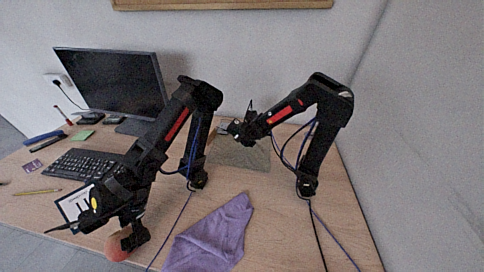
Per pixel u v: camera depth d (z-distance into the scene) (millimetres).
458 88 305
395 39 481
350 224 499
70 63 728
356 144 616
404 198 388
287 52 697
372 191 499
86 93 817
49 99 1265
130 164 350
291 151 747
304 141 422
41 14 829
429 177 337
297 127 890
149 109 761
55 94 1210
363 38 611
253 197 573
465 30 305
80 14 785
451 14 333
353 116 662
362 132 587
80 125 935
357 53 645
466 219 270
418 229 347
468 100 287
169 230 493
